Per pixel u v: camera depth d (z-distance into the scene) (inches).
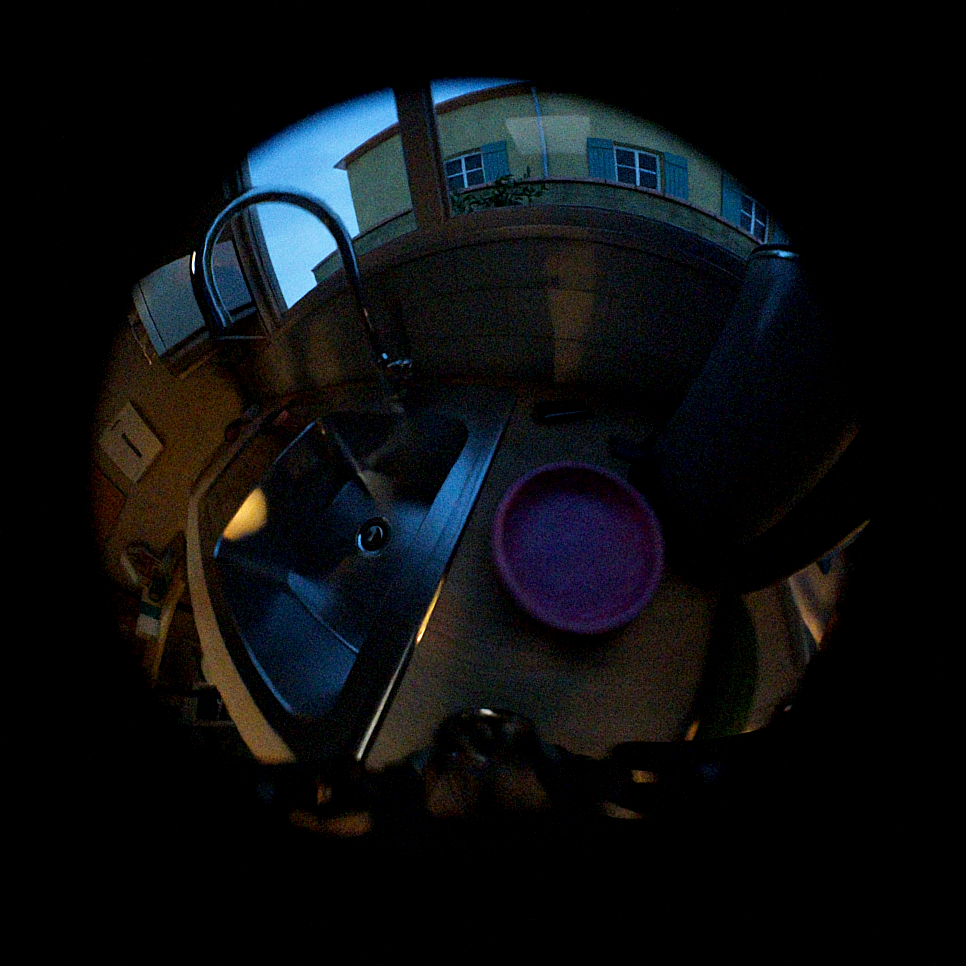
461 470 7.69
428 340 12.48
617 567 4.45
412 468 15.08
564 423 9.10
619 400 10.26
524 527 5.66
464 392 11.87
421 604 4.66
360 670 3.42
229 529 7.18
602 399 10.38
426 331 11.95
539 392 11.25
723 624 2.25
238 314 9.80
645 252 4.09
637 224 3.58
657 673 2.48
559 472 6.00
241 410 29.49
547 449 8.07
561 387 11.54
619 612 3.21
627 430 8.41
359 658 3.65
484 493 7.01
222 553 6.22
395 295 10.12
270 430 14.95
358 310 7.94
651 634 3.25
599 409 9.71
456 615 4.55
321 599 10.40
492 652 3.85
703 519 3.29
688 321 5.40
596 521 5.43
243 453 13.49
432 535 6.07
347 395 15.20
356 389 15.59
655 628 3.31
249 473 10.71
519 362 11.87
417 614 4.49
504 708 2.85
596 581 4.34
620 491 5.31
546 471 5.90
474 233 6.16
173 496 13.74
